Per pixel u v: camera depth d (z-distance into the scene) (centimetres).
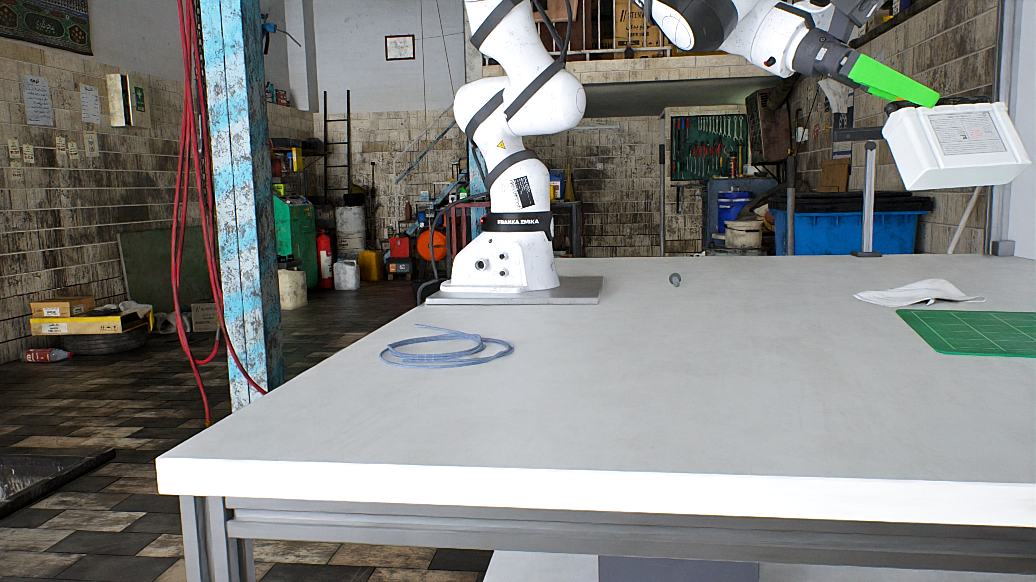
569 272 172.2
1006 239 187.0
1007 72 182.6
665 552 53.2
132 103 591.3
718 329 101.2
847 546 51.4
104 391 413.1
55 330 498.6
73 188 551.4
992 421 60.6
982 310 110.6
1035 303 115.5
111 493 270.6
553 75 128.0
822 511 50.2
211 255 243.3
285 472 55.4
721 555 52.6
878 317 107.1
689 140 827.6
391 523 56.7
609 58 701.6
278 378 264.2
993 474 49.8
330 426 63.5
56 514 253.8
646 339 95.8
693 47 95.5
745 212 570.7
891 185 397.8
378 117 973.3
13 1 497.2
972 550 50.5
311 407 69.2
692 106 824.3
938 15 338.0
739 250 446.6
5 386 429.5
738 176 663.7
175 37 682.9
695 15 92.0
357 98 975.6
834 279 148.9
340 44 969.0
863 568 161.1
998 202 186.1
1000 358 81.4
